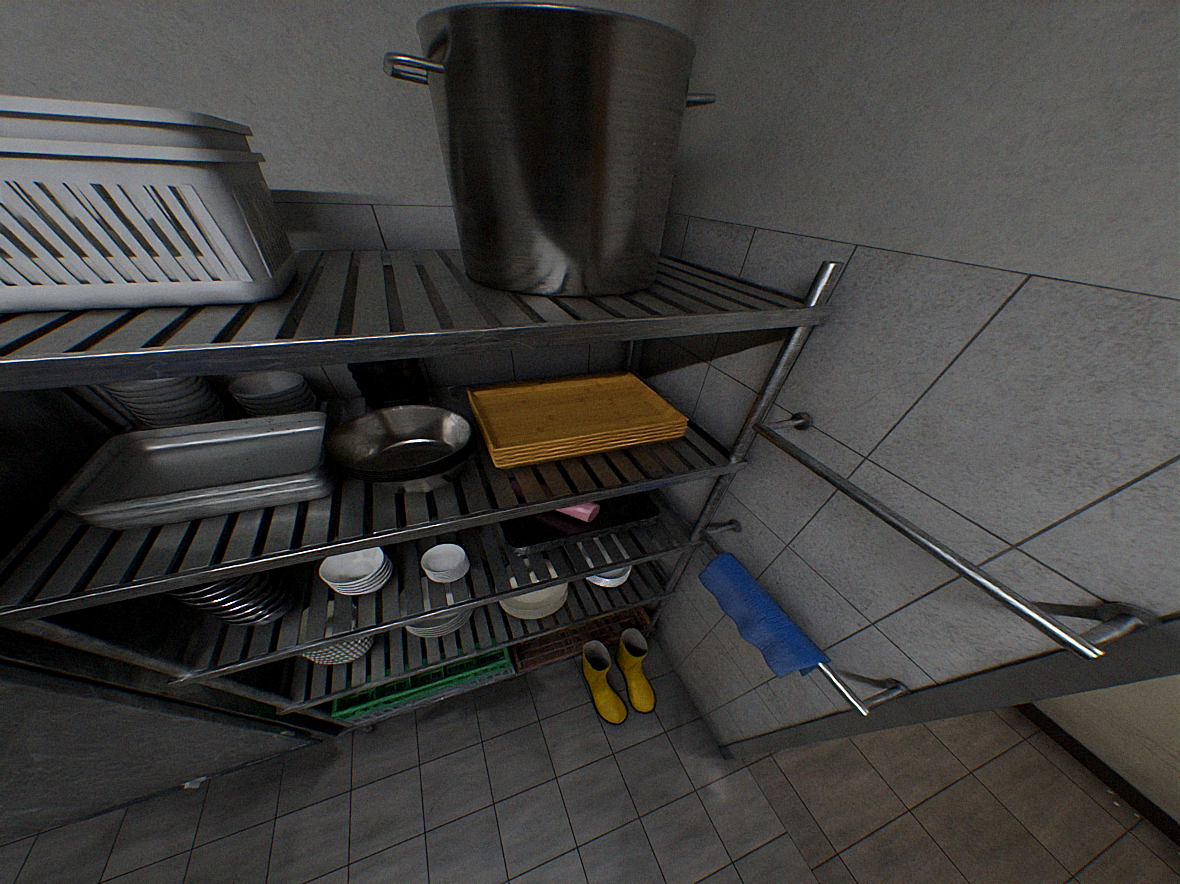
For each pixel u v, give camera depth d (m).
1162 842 1.239
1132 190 0.308
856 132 0.469
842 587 0.684
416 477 0.573
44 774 0.731
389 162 0.636
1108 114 0.308
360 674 1.029
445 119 0.399
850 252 0.514
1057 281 0.357
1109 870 1.182
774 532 0.805
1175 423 0.321
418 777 1.289
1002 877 1.160
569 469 0.723
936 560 0.526
